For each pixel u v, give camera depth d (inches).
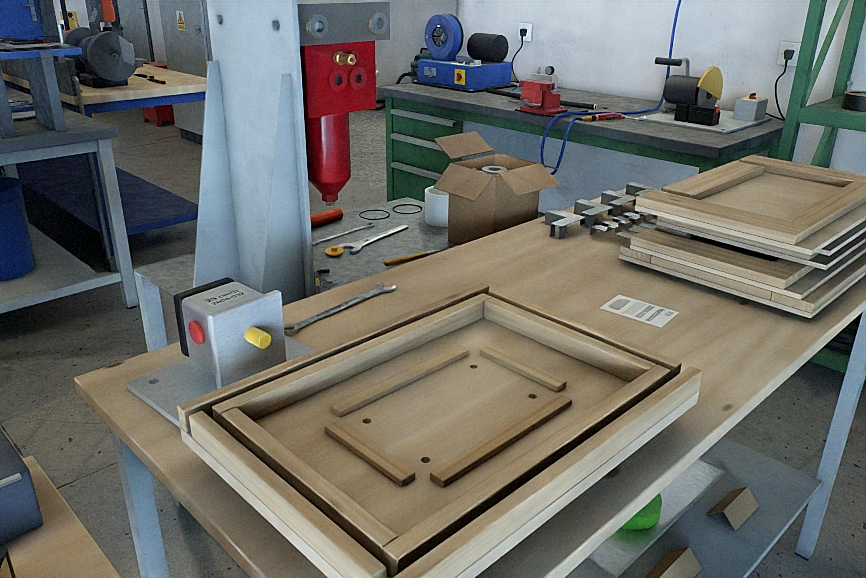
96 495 80.92
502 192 69.53
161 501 80.12
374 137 254.20
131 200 159.27
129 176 177.42
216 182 59.95
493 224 70.20
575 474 28.69
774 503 66.35
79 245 153.12
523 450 31.11
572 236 62.98
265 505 27.76
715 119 106.64
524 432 31.98
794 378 105.87
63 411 96.09
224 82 57.14
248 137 56.80
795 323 47.77
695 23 121.48
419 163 140.80
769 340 45.52
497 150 139.24
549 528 29.97
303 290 56.77
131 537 75.03
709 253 52.28
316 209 177.66
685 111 108.58
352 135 256.87
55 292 115.29
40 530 29.56
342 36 52.78
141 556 44.92
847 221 51.54
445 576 24.06
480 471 29.77
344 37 52.93
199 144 241.36
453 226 74.78
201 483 32.36
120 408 37.77
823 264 49.59
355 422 32.90
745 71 117.74
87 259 145.87
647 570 58.77
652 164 134.51
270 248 53.37
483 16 153.69
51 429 92.33
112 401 38.37
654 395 33.08
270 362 39.64
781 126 109.21
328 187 57.61
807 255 50.16
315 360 36.08
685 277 53.22
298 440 31.60
